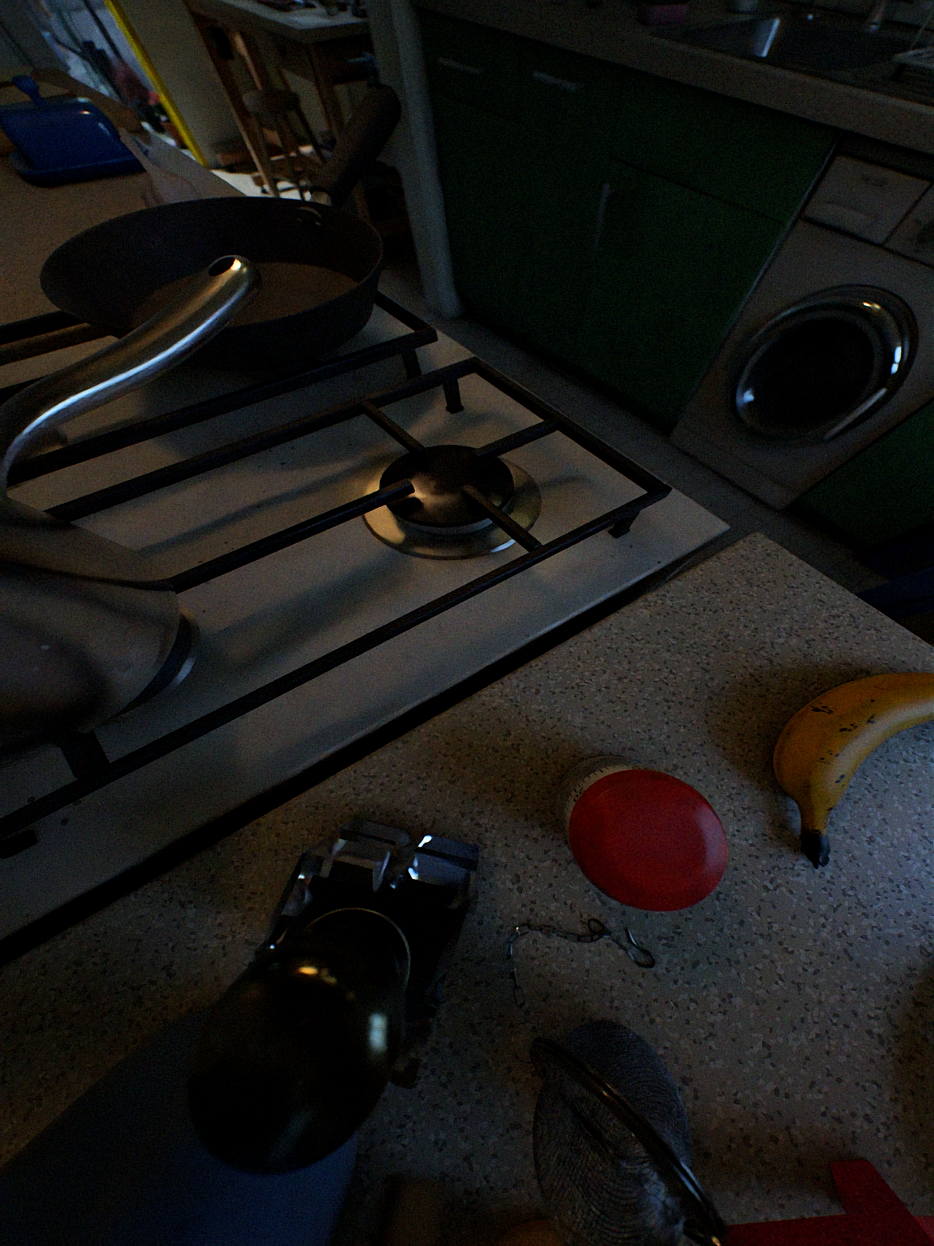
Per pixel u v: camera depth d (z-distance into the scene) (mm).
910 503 1008
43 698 140
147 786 198
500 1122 144
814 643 226
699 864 129
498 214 1295
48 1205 91
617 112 885
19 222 433
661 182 915
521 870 178
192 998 159
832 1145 143
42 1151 105
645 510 275
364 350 287
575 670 218
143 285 302
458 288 1702
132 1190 95
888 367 842
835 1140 143
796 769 177
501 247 1380
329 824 185
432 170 1338
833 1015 158
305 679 186
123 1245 87
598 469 292
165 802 195
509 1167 140
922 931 169
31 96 432
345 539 263
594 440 249
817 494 1174
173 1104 115
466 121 1152
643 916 171
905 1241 119
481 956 165
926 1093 148
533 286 1399
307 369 277
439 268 1622
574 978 162
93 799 195
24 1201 93
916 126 613
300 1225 107
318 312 242
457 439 304
